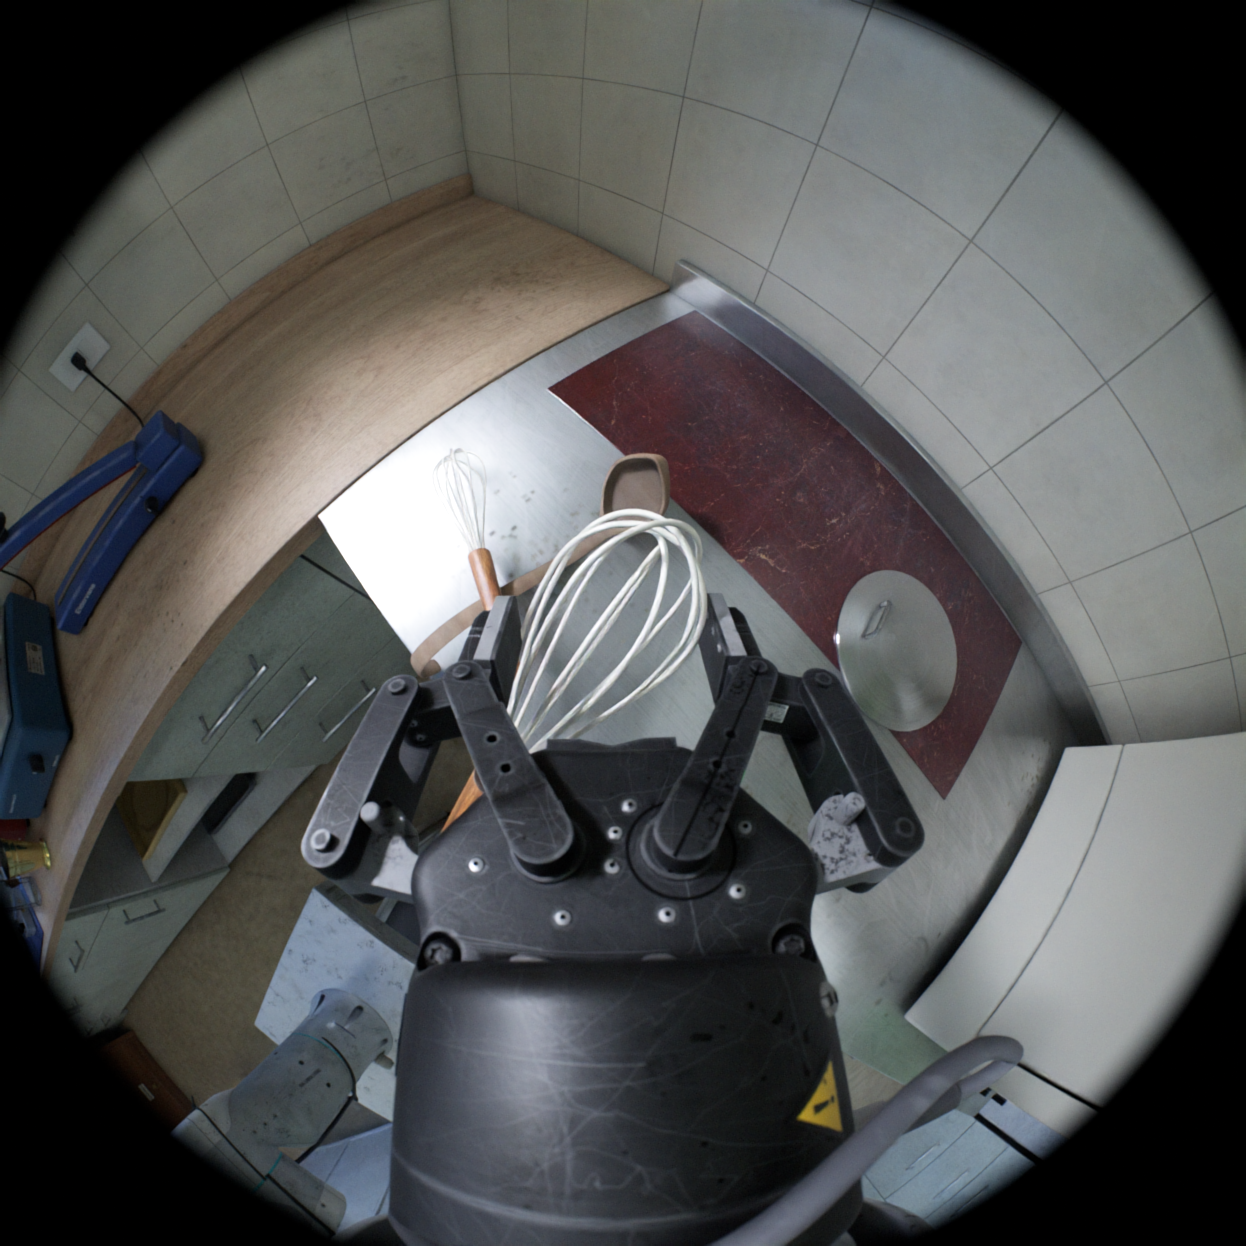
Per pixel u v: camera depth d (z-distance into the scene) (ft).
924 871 1.287
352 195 1.510
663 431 1.596
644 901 0.218
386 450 1.493
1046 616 1.391
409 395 1.563
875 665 1.430
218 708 1.666
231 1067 2.278
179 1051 2.035
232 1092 0.489
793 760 0.382
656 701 1.364
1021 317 0.778
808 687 0.358
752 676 0.371
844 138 0.702
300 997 1.362
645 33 0.595
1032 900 1.011
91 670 1.109
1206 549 0.534
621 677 1.373
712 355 1.730
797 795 1.328
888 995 1.148
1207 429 0.364
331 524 1.404
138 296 0.889
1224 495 0.389
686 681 1.387
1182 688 0.797
